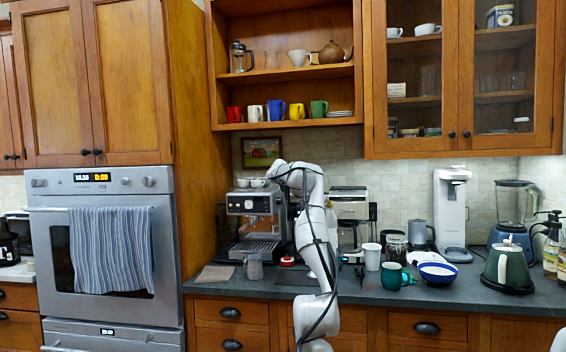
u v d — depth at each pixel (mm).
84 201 1368
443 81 1322
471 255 1512
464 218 1516
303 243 799
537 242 1428
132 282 1291
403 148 1379
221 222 1563
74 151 1400
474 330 1106
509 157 1581
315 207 867
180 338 1340
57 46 1368
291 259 1486
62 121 1398
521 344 1078
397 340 1166
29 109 1417
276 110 1608
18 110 1797
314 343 720
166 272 1315
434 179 1612
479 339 1105
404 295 1147
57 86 1387
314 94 1751
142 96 1304
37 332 1528
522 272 1126
